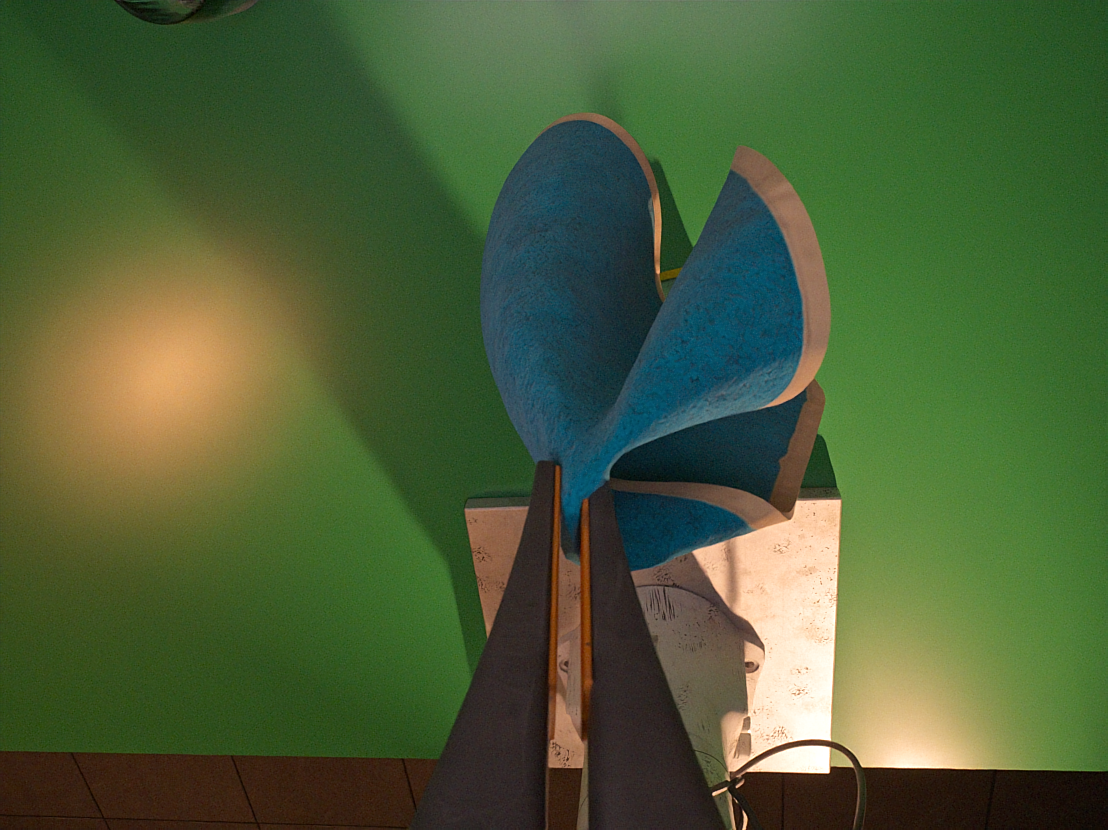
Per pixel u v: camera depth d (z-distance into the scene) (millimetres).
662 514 188
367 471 750
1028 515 691
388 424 726
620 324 244
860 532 717
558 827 2199
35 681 926
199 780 2290
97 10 602
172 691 907
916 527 708
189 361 722
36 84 632
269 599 832
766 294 174
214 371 723
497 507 730
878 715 804
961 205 590
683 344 168
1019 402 649
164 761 2273
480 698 126
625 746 120
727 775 630
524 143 608
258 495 777
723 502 191
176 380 732
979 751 808
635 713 124
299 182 641
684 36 564
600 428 169
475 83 593
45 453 785
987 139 570
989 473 678
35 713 950
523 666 131
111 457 778
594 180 281
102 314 712
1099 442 656
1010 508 690
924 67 555
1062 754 798
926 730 805
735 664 717
